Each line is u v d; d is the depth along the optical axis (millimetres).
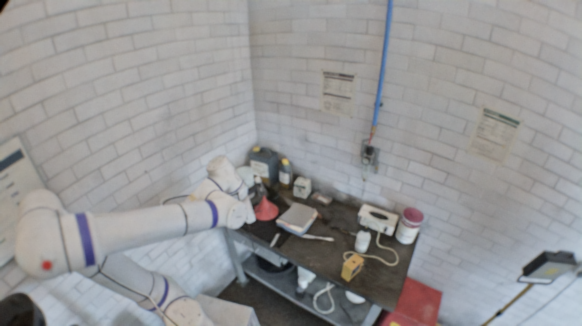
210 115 1266
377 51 934
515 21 524
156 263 1291
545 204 827
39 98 477
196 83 1088
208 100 1206
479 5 571
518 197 909
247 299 1979
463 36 689
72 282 810
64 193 696
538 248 948
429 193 1214
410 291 1515
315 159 1533
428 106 961
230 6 1001
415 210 1247
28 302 502
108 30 586
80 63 560
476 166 976
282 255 1264
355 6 843
